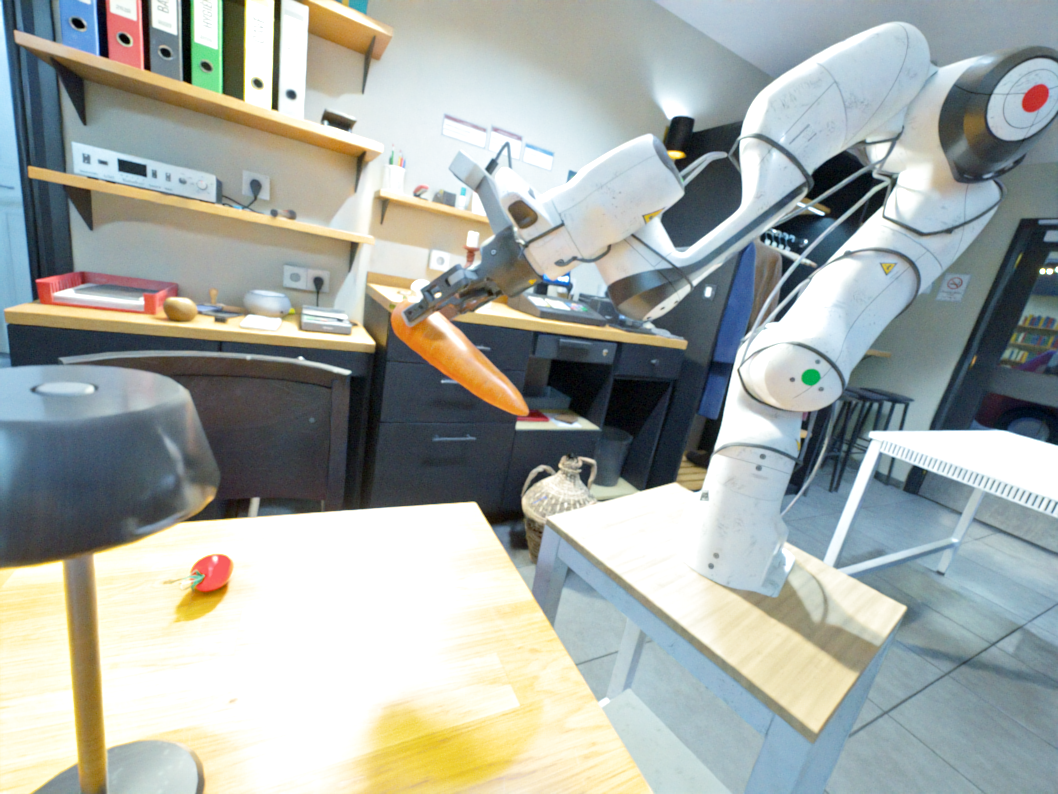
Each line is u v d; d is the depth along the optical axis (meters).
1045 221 3.041
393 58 1.772
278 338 1.461
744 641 0.565
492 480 1.907
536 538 1.766
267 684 0.378
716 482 0.685
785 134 0.504
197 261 1.683
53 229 1.476
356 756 0.338
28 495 0.167
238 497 0.957
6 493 0.164
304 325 1.570
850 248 0.590
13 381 0.197
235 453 0.941
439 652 0.439
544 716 0.396
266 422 0.957
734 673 0.523
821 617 0.643
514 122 2.057
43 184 1.439
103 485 0.180
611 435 2.532
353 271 1.937
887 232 0.559
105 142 1.482
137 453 0.190
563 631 1.511
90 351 1.259
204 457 0.225
